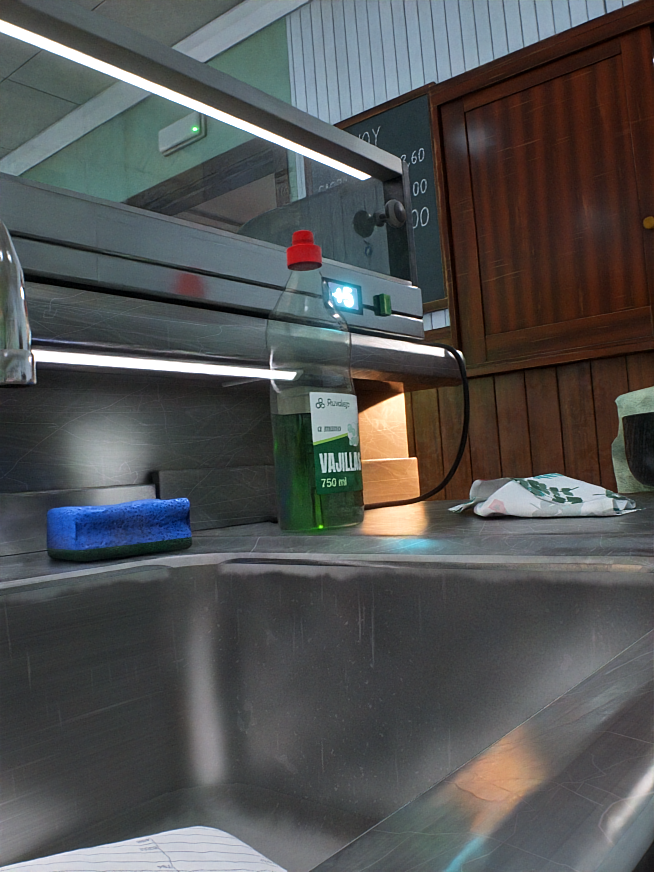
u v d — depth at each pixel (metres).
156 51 0.648
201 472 0.736
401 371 0.869
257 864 0.295
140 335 0.587
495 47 2.094
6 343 0.363
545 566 0.408
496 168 2.073
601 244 1.892
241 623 0.550
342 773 0.486
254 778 0.533
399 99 2.280
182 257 0.647
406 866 0.090
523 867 0.083
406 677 0.459
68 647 0.490
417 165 2.251
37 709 0.467
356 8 2.402
